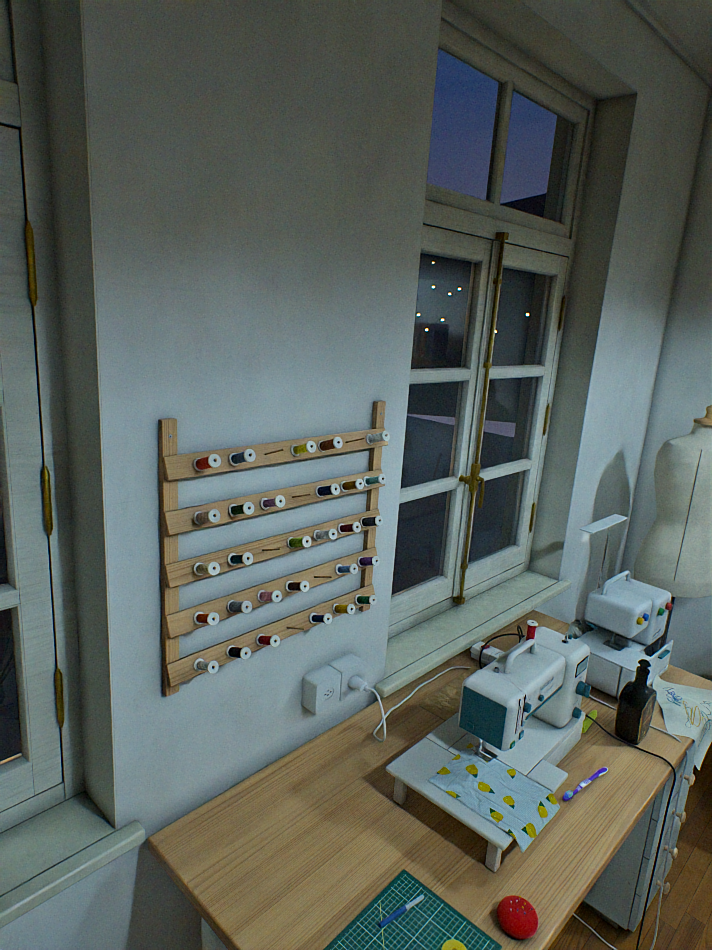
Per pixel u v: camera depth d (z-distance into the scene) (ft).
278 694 4.958
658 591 6.528
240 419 4.095
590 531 6.168
